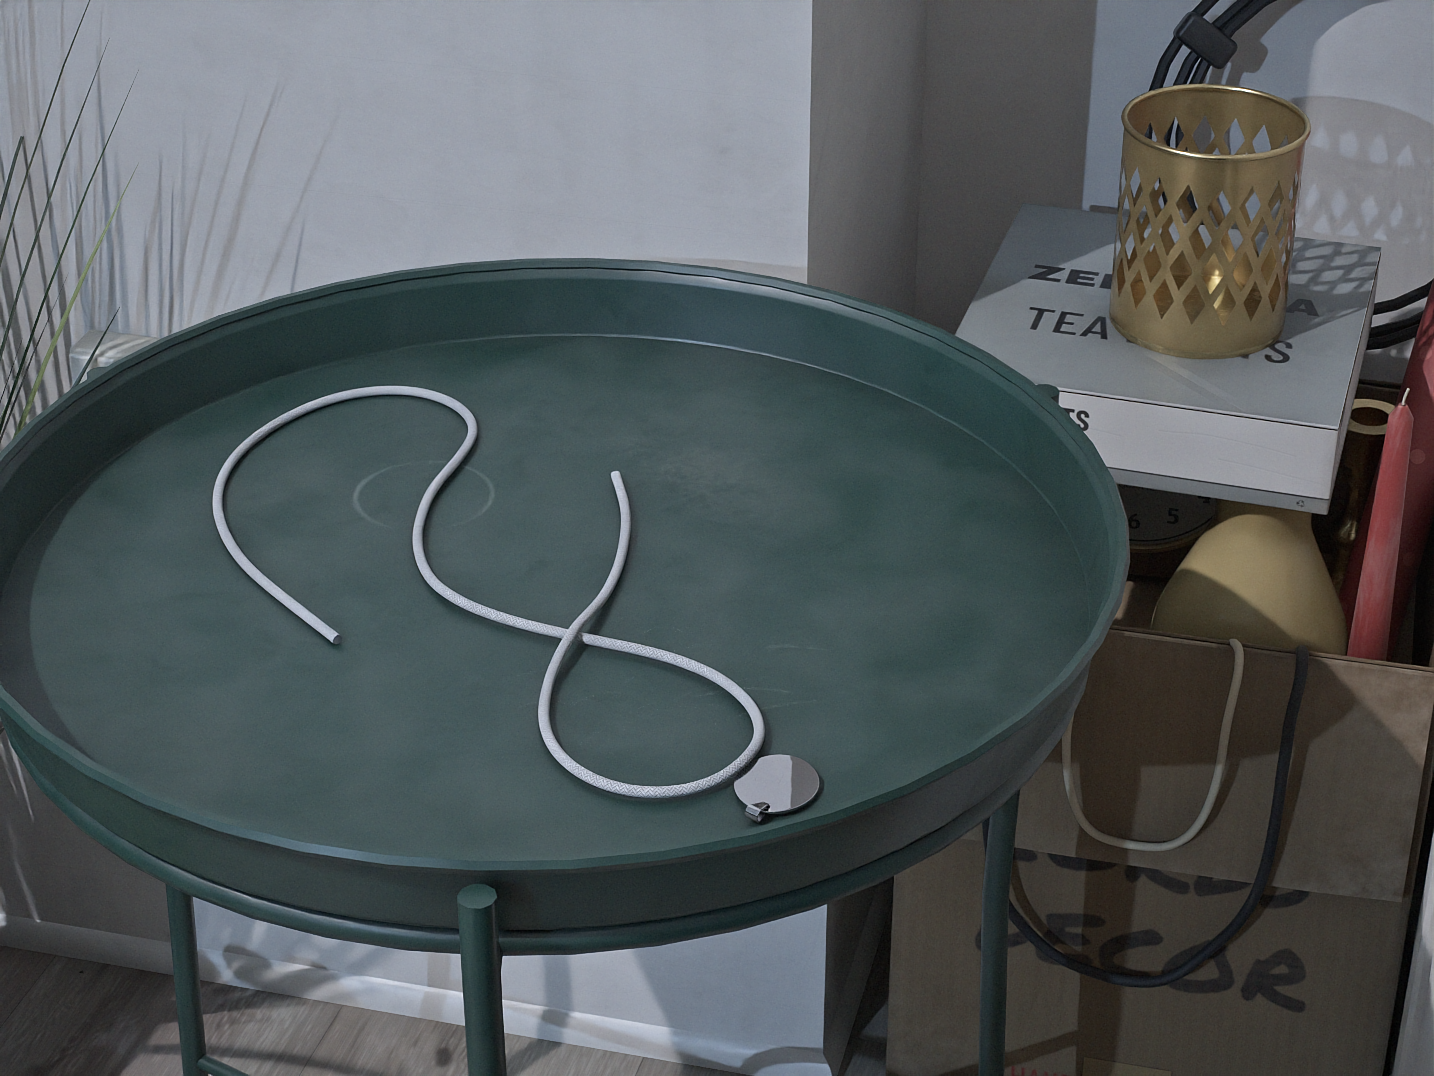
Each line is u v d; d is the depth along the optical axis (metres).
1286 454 1.331
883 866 0.946
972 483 1.162
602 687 1.028
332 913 0.920
